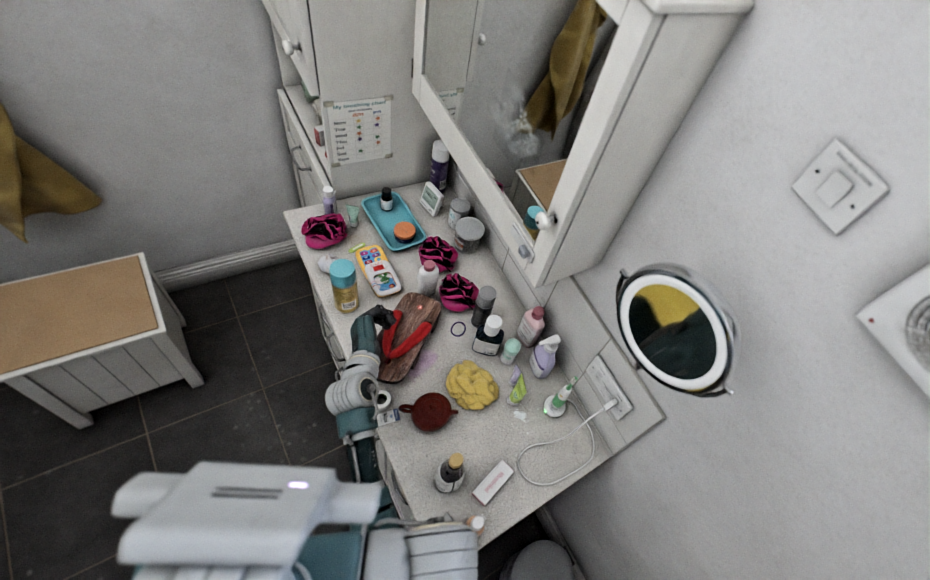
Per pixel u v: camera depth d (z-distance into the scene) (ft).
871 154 1.809
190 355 5.892
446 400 3.767
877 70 1.709
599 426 4.137
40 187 4.224
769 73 2.026
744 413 2.752
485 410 3.960
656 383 3.339
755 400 2.655
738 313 2.562
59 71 3.882
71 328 4.403
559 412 4.110
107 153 4.557
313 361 6.322
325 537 1.741
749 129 2.179
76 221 4.894
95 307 4.559
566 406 4.215
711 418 2.993
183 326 6.026
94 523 4.801
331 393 3.000
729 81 2.185
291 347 6.328
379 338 3.827
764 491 2.817
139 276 4.836
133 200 5.051
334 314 3.987
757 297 2.431
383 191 4.517
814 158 1.985
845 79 1.801
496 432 3.891
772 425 2.612
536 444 3.930
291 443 5.731
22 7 3.481
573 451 4.014
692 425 3.164
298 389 6.078
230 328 6.211
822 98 1.887
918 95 1.636
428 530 1.932
